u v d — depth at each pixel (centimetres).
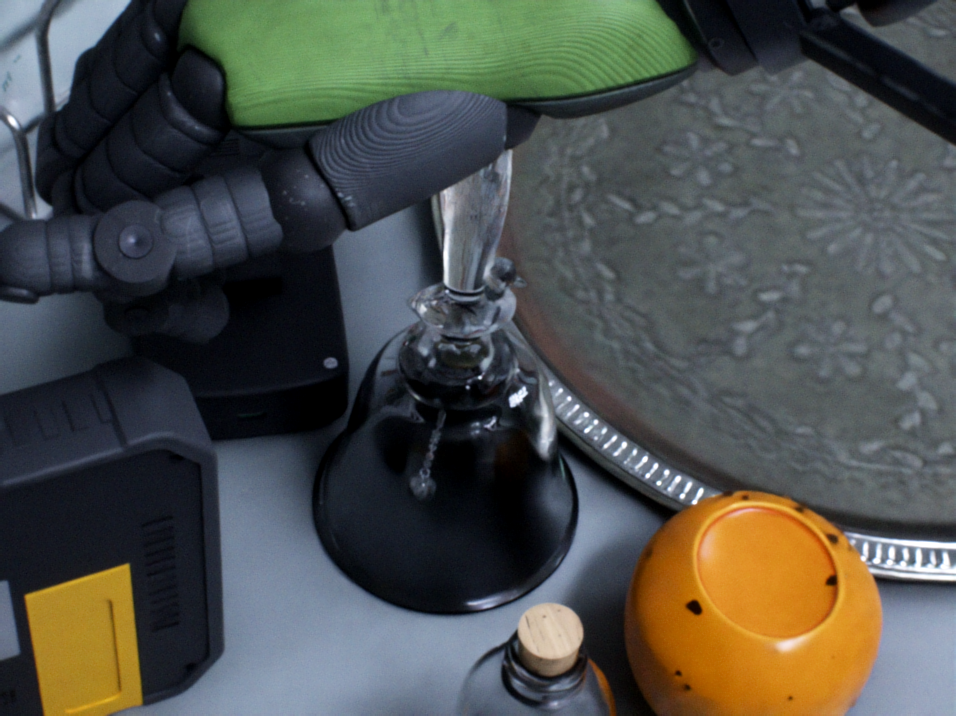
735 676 56.3
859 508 65.6
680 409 67.5
